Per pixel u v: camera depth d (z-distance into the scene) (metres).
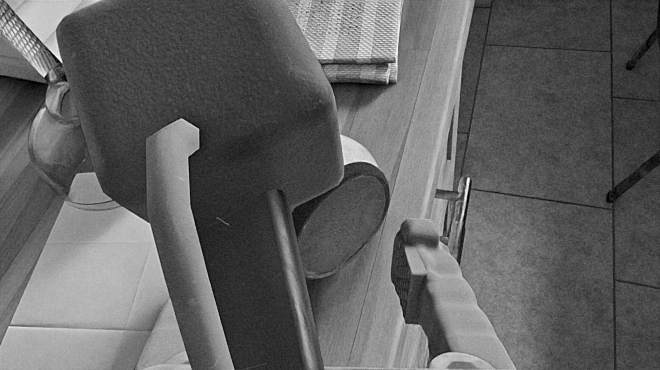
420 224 0.190
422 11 0.389
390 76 0.352
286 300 0.053
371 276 0.272
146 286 0.295
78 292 0.301
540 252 1.185
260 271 0.053
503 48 1.586
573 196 1.251
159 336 0.121
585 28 1.569
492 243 1.220
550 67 1.505
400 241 0.192
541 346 1.067
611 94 1.409
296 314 0.054
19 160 0.378
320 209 0.222
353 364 0.247
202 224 0.052
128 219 0.326
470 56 1.593
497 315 1.121
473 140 1.405
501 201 1.280
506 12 1.677
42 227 0.336
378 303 0.263
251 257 0.053
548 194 1.267
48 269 0.315
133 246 0.313
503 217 1.254
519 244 1.206
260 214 0.053
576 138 1.346
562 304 1.108
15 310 0.302
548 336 1.076
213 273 0.053
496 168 1.339
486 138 1.401
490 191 1.305
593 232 1.189
